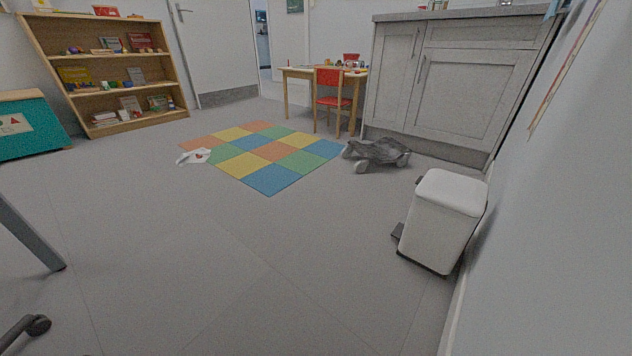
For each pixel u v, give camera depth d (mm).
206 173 1480
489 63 1229
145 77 2350
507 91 1230
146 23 2213
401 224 1014
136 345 645
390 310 729
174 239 989
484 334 389
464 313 576
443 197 703
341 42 2300
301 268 863
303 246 955
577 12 803
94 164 1587
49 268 822
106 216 1118
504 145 1249
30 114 1596
